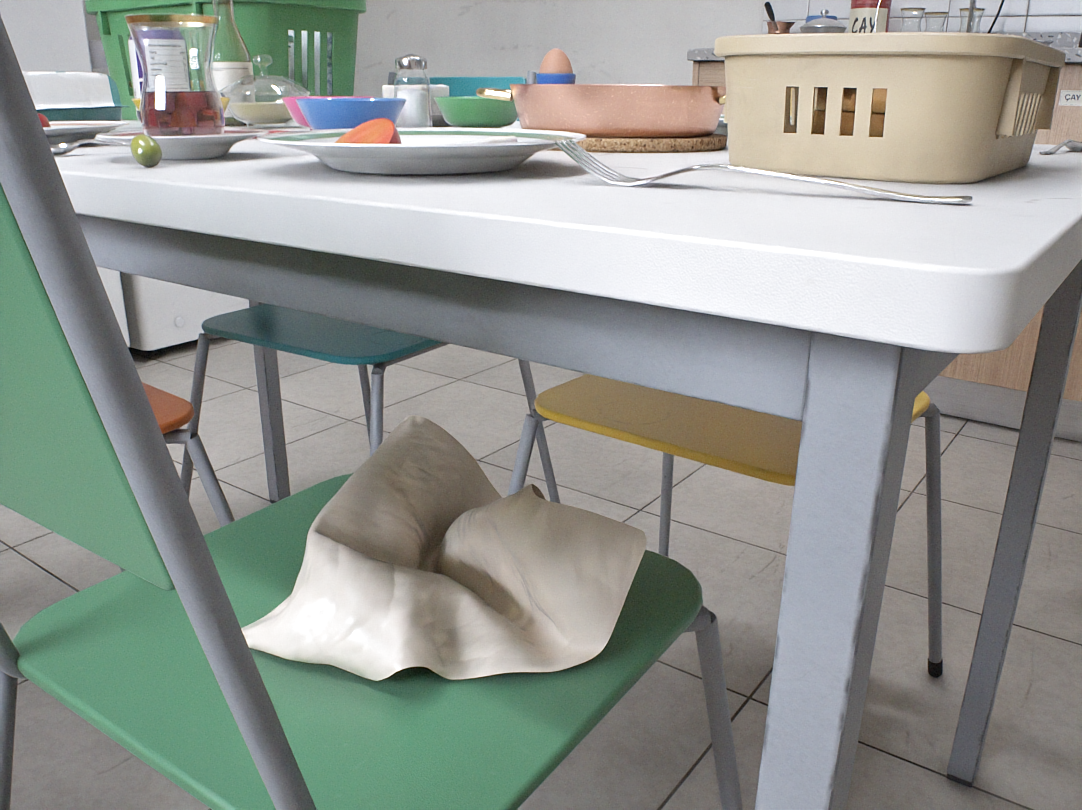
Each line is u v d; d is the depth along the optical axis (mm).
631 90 647
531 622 604
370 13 3622
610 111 657
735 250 282
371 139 521
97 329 256
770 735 367
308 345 1260
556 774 1095
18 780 1067
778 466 868
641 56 2975
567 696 538
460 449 699
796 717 357
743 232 300
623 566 567
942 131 456
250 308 1467
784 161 506
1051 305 878
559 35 3136
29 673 555
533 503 557
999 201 400
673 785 1078
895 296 257
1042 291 296
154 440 279
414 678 553
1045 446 917
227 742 496
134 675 551
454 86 1518
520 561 574
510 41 3263
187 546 298
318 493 803
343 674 556
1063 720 1186
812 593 337
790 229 308
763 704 1223
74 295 249
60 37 2223
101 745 1130
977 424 2260
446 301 417
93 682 543
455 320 416
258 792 460
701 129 690
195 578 304
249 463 1993
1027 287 263
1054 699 1228
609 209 353
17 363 292
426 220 356
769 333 326
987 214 355
